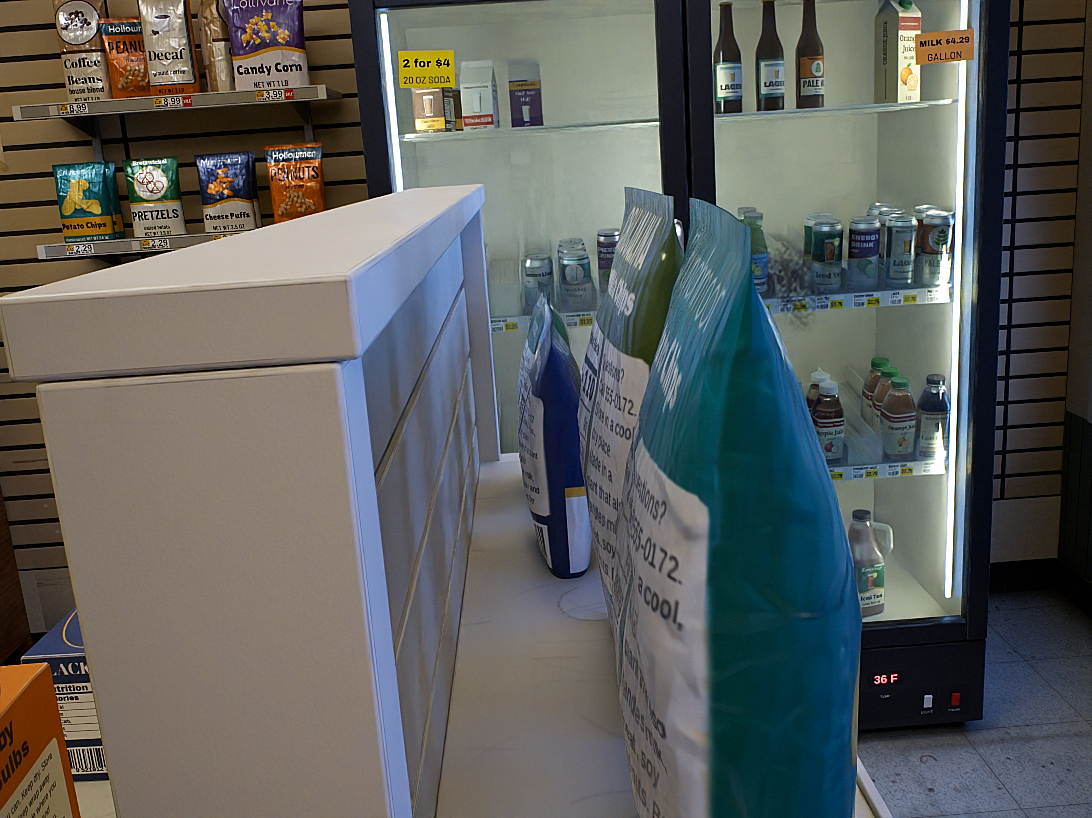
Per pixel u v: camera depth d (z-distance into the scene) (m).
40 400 0.230
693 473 0.311
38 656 0.552
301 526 0.239
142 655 0.245
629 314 0.530
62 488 0.235
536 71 2.181
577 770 0.551
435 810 0.525
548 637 0.707
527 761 0.562
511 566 0.835
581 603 0.757
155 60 2.495
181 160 2.777
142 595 0.241
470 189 0.882
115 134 2.757
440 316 0.764
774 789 0.329
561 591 0.780
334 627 0.245
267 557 0.240
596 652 0.681
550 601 0.764
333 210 0.605
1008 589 3.149
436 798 0.533
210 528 0.238
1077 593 3.022
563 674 0.655
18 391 2.910
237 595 0.242
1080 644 2.803
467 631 0.724
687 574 0.320
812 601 0.314
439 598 0.618
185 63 2.505
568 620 0.731
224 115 2.753
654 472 0.346
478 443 1.126
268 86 2.537
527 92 2.176
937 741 2.401
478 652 0.692
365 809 0.257
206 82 2.583
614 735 0.582
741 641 0.316
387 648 0.267
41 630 3.082
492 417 1.120
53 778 0.446
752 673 0.319
